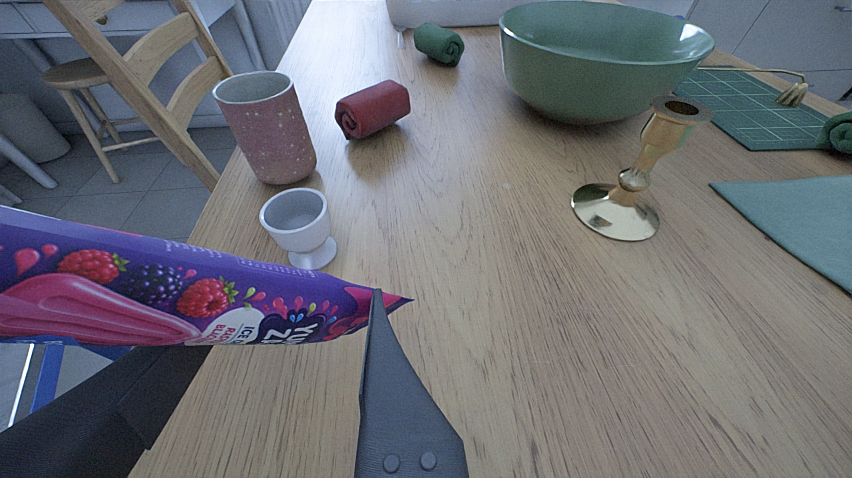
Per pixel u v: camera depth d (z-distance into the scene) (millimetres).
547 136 405
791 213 308
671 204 319
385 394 98
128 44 1488
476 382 203
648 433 185
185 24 737
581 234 290
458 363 211
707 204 320
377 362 110
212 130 1807
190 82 726
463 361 212
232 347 217
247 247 276
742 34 1231
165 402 112
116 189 1452
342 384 201
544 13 462
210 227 292
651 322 232
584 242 284
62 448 82
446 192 329
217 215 303
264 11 1455
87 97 1409
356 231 290
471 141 395
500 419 189
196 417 188
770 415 191
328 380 203
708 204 320
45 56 1459
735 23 1196
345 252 274
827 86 1466
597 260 270
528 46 336
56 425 86
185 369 123
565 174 351
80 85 1213
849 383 204
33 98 1613
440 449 84
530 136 404
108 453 91
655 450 179
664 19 414
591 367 210
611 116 359
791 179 349
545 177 347
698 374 207
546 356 214
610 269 264
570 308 239
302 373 206
